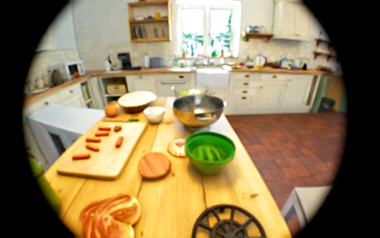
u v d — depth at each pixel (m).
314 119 2.597
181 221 0.297
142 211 0.318
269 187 1.330
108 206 0.284
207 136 0.480
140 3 2.327
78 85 2.082
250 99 2.699
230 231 0.256
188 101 0.734
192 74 2.472
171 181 0.399
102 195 0.352
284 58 2.863
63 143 1.056
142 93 0.890
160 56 2.860
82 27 2.556
